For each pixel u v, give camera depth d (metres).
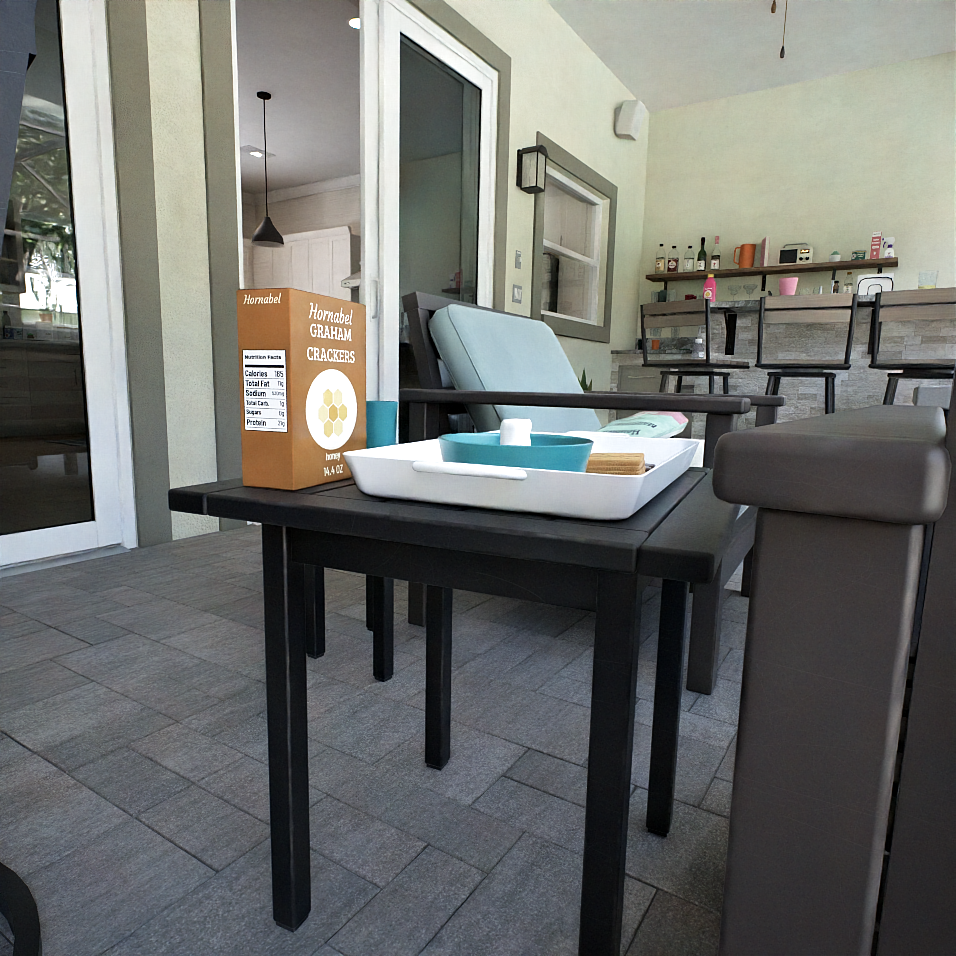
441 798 0.978
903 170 5.128
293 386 0.627
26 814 0.923
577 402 1.365
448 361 1.618
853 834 0.271
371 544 0.627
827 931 0.281
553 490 0.530
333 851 0.864
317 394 0.663
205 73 2.382
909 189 5.122
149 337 2.307
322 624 1.457
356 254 7.888
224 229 2.510
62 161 6.998
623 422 1.596
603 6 4.406
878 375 3.472
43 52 5.100
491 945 0.725
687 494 0.700
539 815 0.945
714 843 0.895
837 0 4.281
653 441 0.875
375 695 1.295
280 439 0.637
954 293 2.657
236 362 2.615
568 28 4.649
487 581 0.580
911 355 3.385
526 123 4.306
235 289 2.577
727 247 5.877
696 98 5.776
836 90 5.302
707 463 1.266
